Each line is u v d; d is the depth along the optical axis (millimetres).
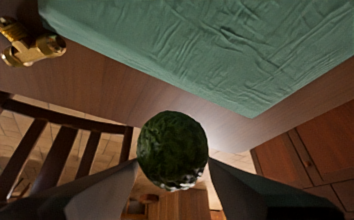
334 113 1050
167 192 3625
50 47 139
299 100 217
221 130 274
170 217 3216
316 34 141
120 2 120
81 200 73
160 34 138
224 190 104
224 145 317
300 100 217
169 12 125
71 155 2149
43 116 472
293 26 136
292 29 137
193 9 124
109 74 183
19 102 454
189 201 3108
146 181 3058
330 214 62
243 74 171
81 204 73
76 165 2429
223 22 132
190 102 220
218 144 313
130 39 142
